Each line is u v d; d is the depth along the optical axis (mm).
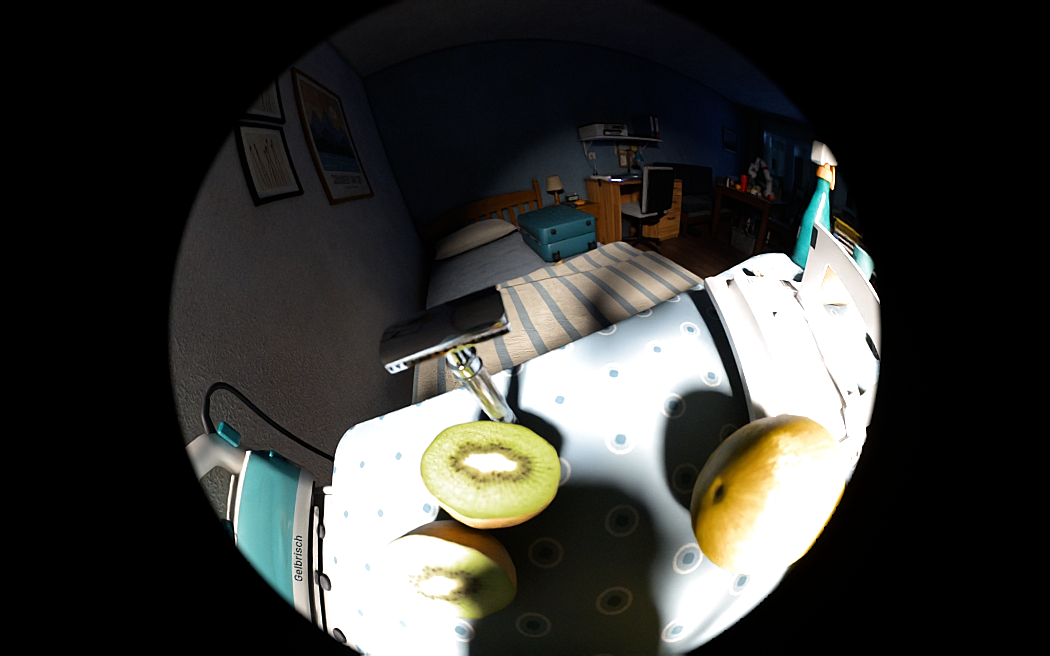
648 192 1382
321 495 113
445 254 1576
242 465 52
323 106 302
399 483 106
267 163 155
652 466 87
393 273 986
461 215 1814
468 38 607
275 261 252
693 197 2063
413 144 1271
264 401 176
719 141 1722
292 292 306
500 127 1402
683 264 1675
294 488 85
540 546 72
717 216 1729
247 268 170
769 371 70
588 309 694
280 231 262
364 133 789
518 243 1566
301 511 78
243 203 125
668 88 1169
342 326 485
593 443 106
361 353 543
